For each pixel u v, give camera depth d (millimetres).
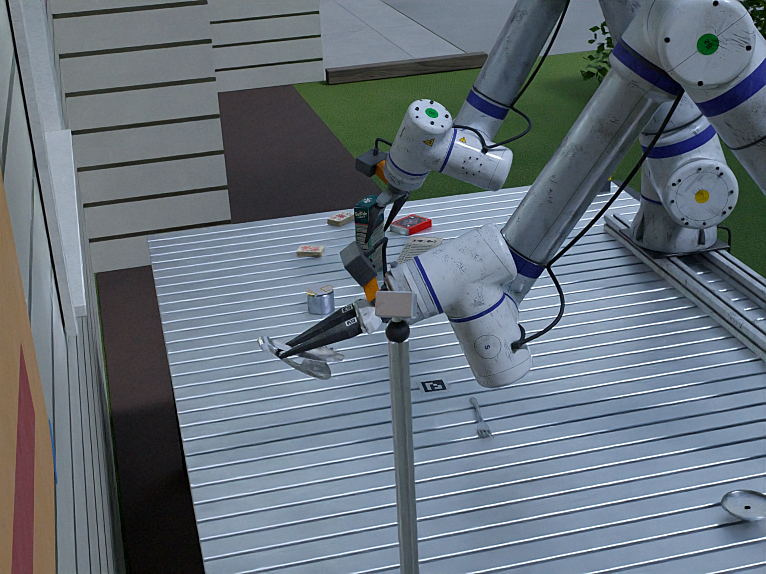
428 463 2033
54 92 2707
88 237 4758
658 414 2137
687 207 2489
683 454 2011
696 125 2444
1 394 804
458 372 2325
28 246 1287
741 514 1810
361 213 2725
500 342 1875
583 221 3056
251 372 2370
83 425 1920
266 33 7465
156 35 4529
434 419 2162
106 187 4700
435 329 2510
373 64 7626
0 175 1062
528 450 2047
